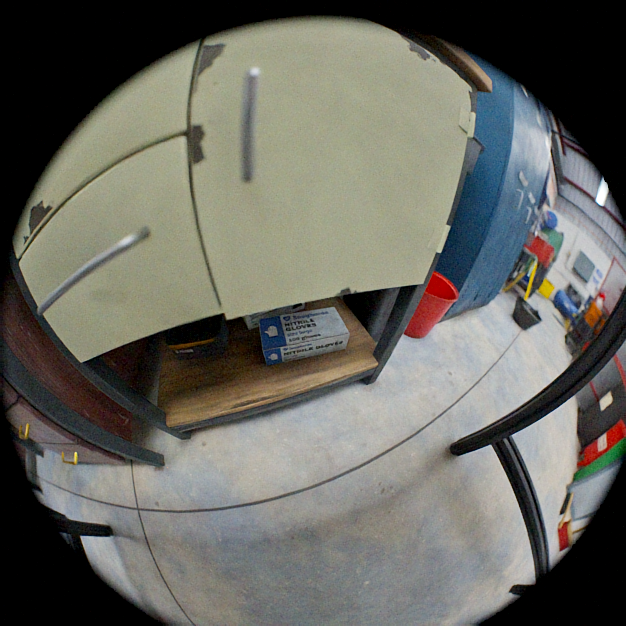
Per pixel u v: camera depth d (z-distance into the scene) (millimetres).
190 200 98
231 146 79
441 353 753
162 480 321
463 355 755
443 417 547
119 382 212
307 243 177
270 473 417
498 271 760
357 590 163
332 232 177
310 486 402
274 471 422
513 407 548
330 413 556
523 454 380
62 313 63
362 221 178
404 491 387
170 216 97
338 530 315
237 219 131
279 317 525
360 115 81
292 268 193
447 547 223
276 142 90
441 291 760
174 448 405
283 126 79
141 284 121
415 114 76
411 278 281
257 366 489
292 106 65
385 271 249
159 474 331
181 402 387
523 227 527
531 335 979
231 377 458
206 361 482
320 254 193
